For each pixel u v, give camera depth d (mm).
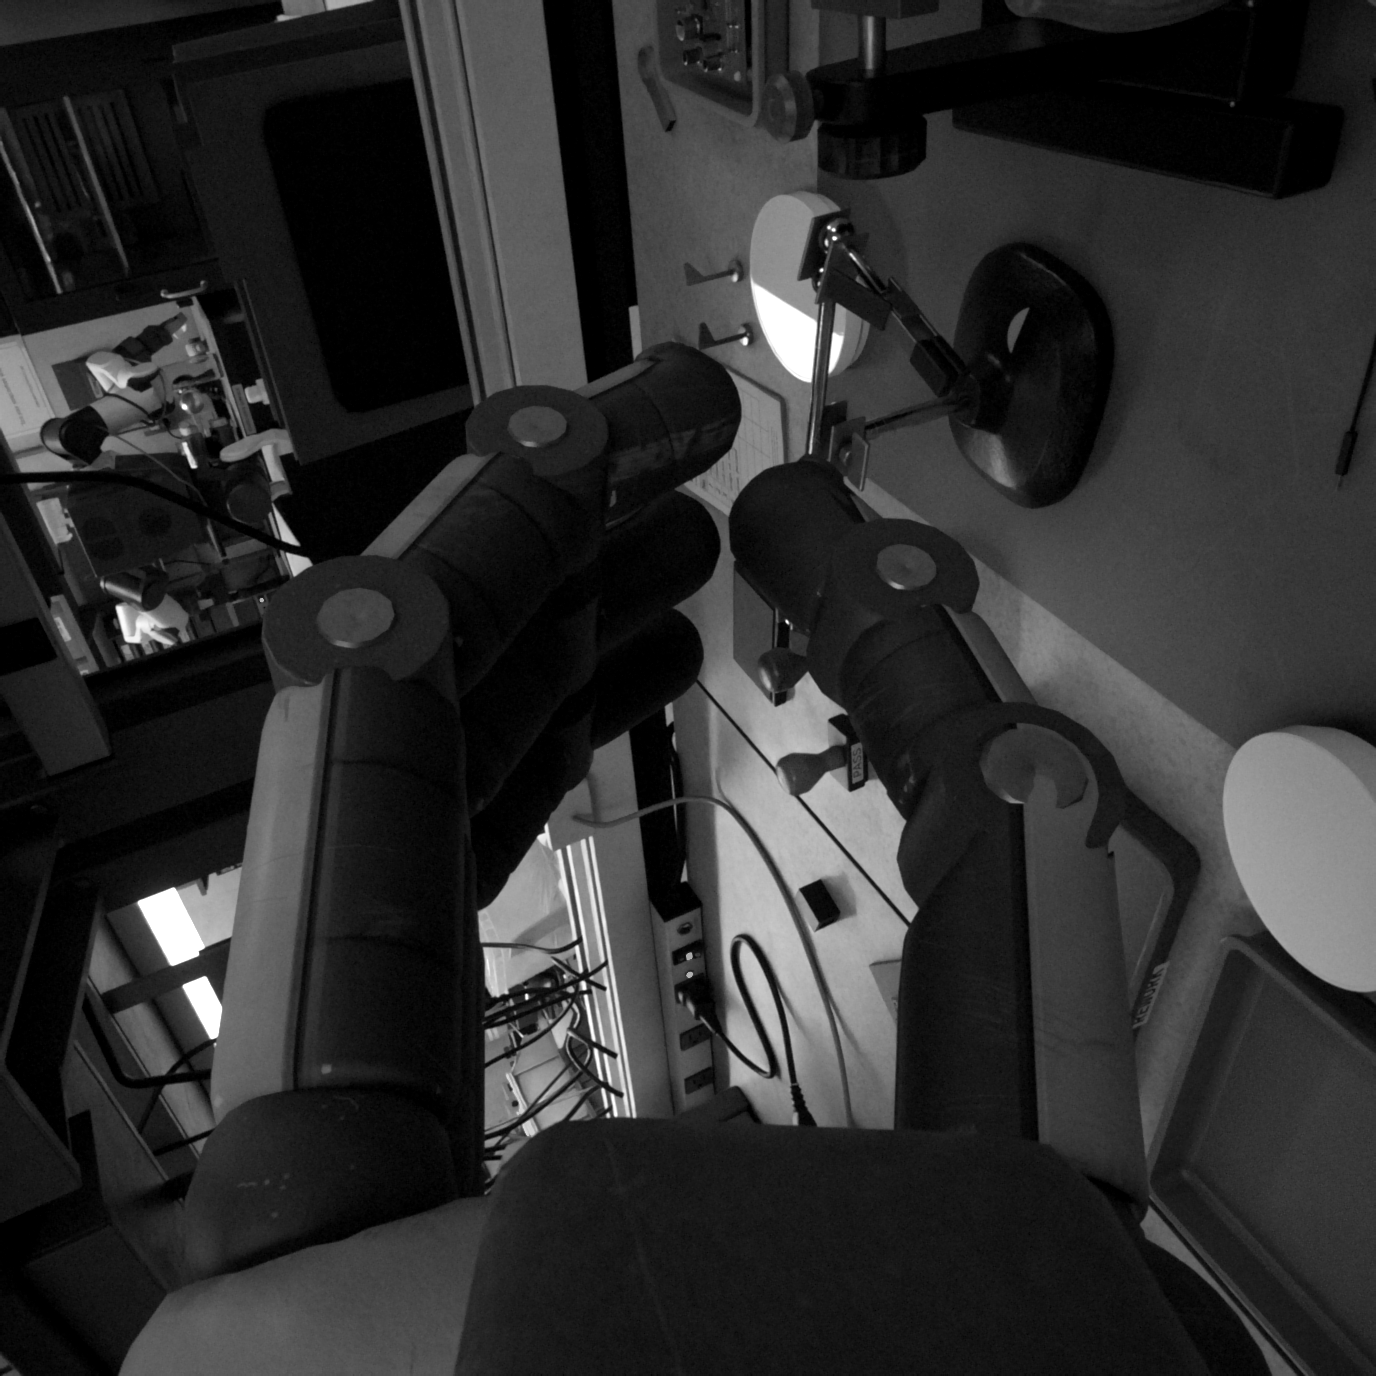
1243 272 385
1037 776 132
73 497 3066
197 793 902
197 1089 1488
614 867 1172
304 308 954
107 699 925
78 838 876
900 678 145
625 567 155
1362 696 400
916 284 541
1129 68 352
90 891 906
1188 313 410
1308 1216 515
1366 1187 477
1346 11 327
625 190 1267
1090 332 442
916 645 145
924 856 140
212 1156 83
